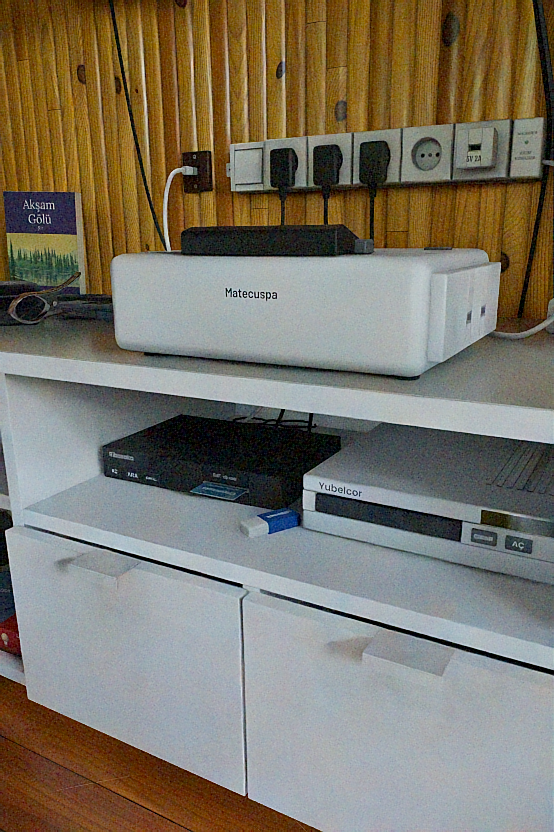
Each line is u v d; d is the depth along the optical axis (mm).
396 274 460
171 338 567
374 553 607
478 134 782
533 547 541
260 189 983
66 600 689
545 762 472
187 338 559
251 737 608
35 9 1138
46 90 1168
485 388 465
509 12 802
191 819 645
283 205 943
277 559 598
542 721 465
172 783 688
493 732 486
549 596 532
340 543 627
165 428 854
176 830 633
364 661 496
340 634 531
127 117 1101
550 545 534
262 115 987
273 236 503
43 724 773
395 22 867
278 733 591
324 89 936
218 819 645
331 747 565
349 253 504
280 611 555
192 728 644
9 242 1080
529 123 785
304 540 634
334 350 497
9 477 712
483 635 490
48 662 731
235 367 548
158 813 653
